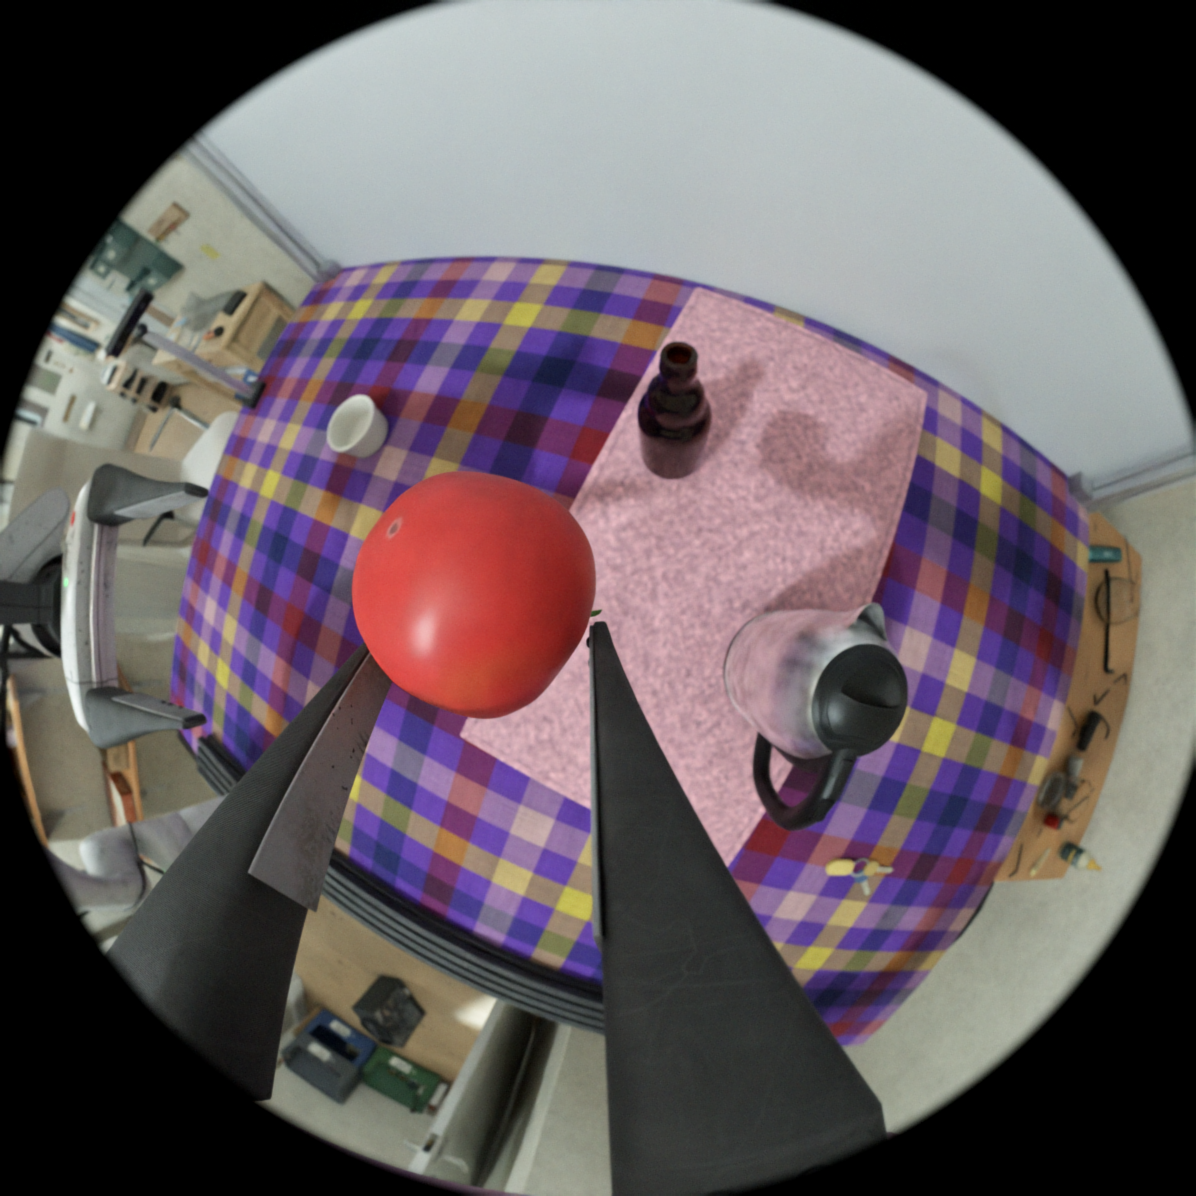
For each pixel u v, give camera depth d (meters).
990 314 0.258
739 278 0.434
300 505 0.527
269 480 0.545
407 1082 1.162
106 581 0.116
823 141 0.182
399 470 0.504
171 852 0.266
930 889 0.363
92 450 0.664
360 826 0.476
